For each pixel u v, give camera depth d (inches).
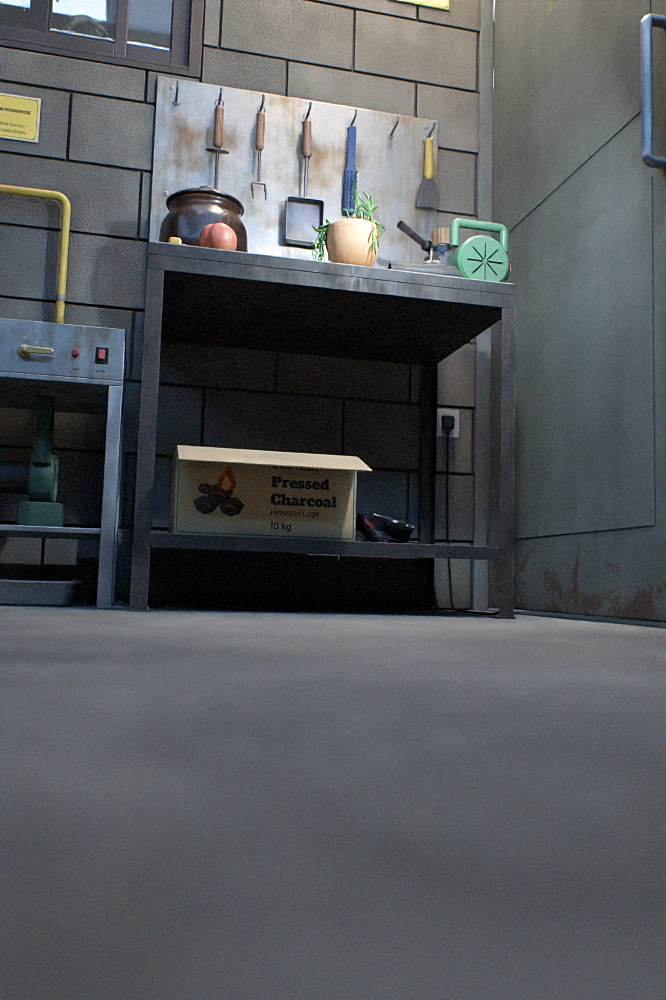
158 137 92.85
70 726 15.20
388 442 96.38
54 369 72.38
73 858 8.12
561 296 81.72
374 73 100.05
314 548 70.74
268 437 93.19
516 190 93.06
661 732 16.40
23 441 87.16
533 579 84.62
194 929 6.56
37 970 5.81
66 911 6.84
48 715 16.31
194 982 5.70
